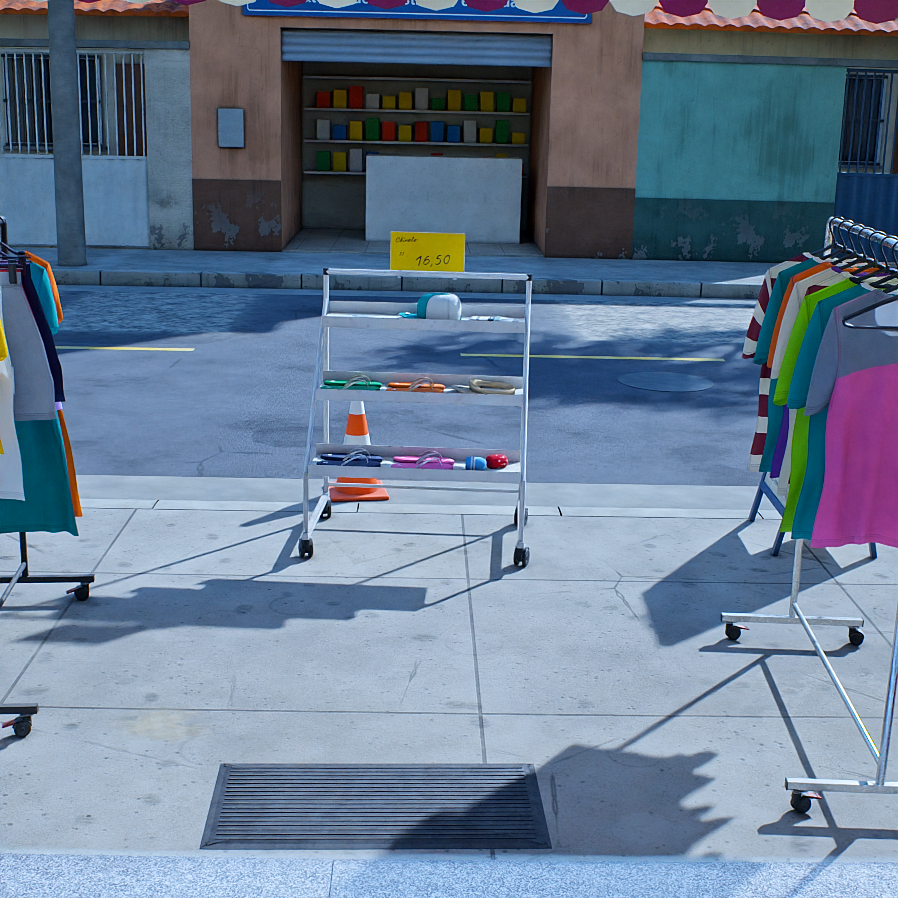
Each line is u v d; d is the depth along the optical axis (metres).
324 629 4.726
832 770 3.794
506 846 3.366
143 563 5.343
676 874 3.257
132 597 4.979
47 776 3.655
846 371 3.444
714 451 7.297
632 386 8.917
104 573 5.220
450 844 3.366
